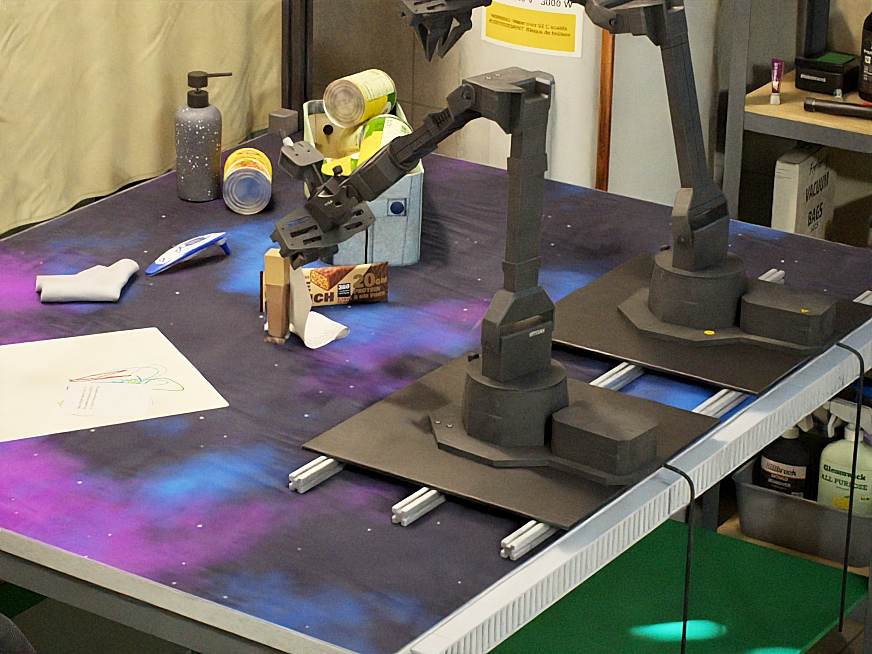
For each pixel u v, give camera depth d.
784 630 3.927
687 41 3.516
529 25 4.300
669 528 4.250
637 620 3.951
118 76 4.113
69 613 3.715
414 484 3.144
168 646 3.627
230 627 2.842
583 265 3.869
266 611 2.834
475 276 3.820
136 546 2.978
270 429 3.292
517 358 3.171
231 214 4.065
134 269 3.770
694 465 3.213
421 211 3.854
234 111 4.379
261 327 3.619
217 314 3.663
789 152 4.448
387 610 2.840
